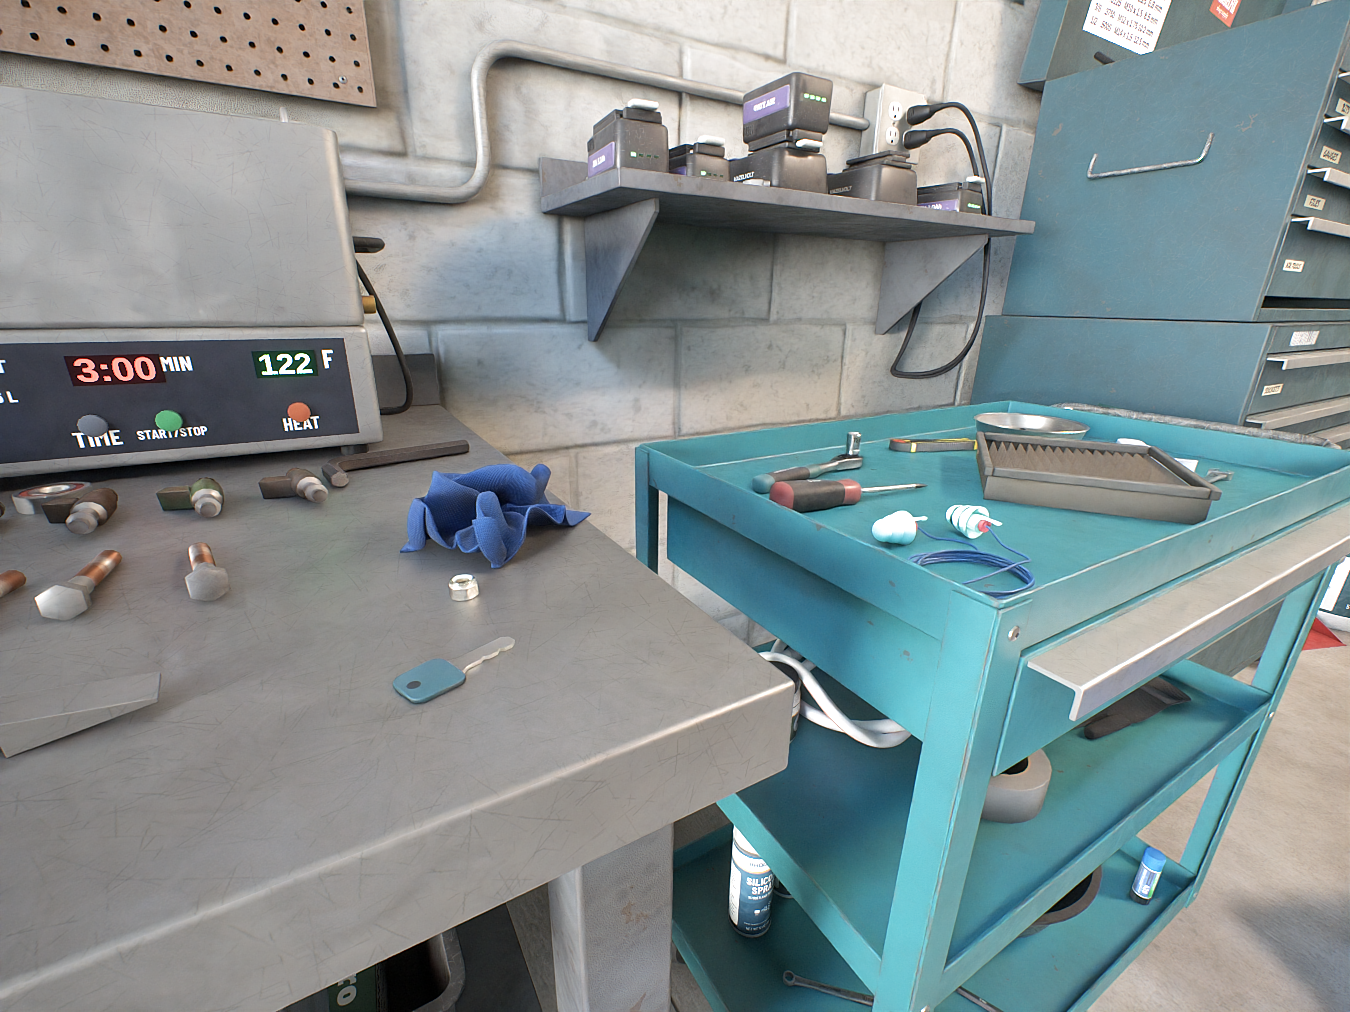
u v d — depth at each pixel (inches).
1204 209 40.21
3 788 7.19
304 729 8.24
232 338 19.14
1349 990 37.48
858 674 19.69
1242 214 38.66
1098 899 37.42
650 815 8.61
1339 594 78.56
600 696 9.00
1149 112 41.89
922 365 54.62
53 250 16.58
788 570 21.96
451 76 30.08
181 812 6.89
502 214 33.15
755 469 30.17
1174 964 38.83
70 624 10.76
